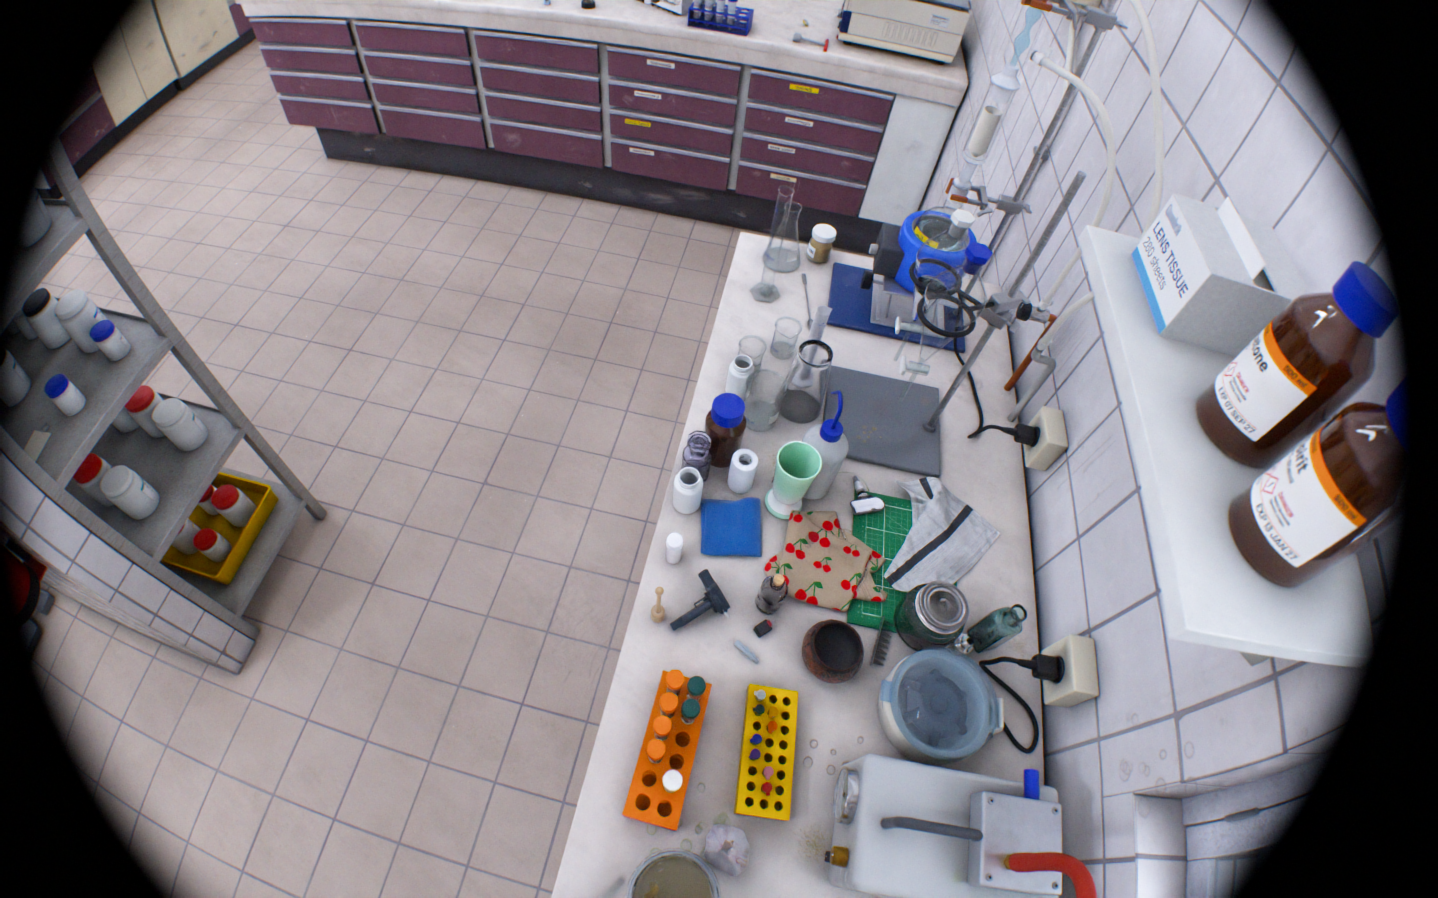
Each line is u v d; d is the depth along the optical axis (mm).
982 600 970
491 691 1666
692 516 1020
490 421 2182
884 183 2491
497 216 2849
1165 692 646
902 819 621
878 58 2120
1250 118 656
